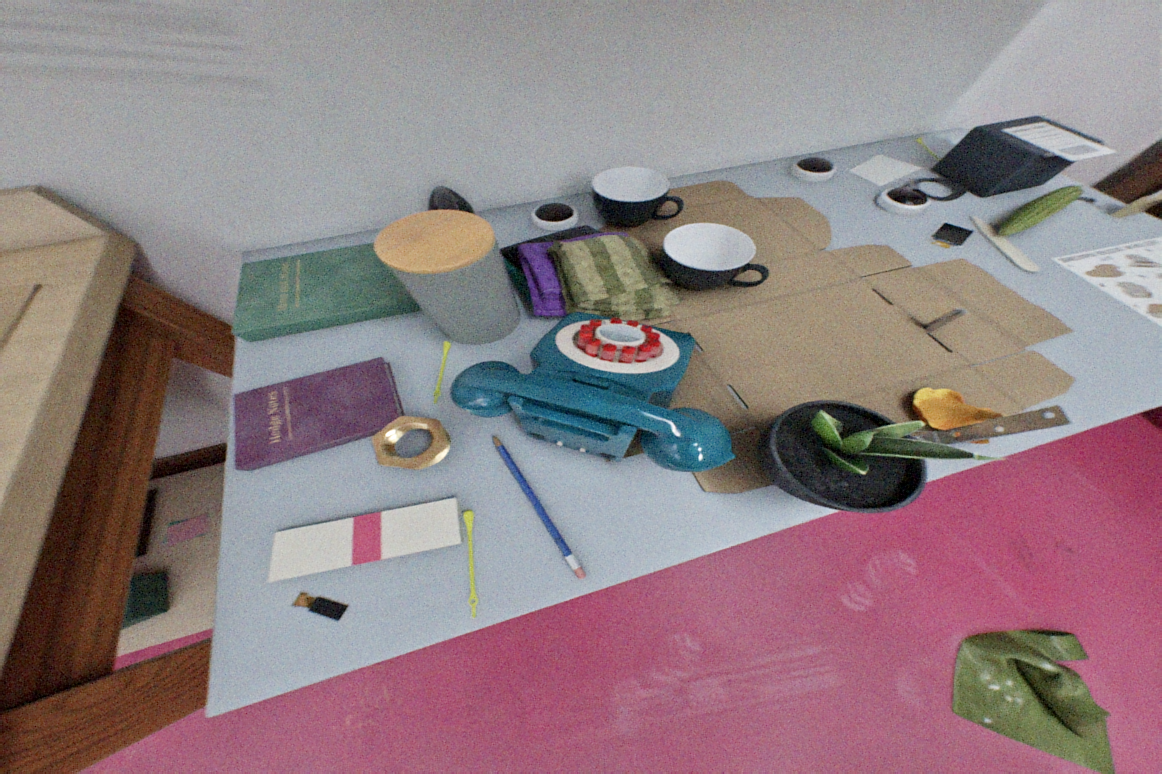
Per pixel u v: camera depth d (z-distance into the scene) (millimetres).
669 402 312
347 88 367
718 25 405
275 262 454
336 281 434
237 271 529
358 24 326
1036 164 496
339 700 823
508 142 462
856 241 495
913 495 242
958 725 787
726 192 556
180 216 437
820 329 410
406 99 389
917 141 634
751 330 411
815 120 561
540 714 806
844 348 396
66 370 315
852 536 990
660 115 485
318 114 380
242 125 371
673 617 898
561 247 396
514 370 295
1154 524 996
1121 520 1003
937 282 447
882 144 631
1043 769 750
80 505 326
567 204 549
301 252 498
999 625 880
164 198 414
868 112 575
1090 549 965
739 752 769
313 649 263
